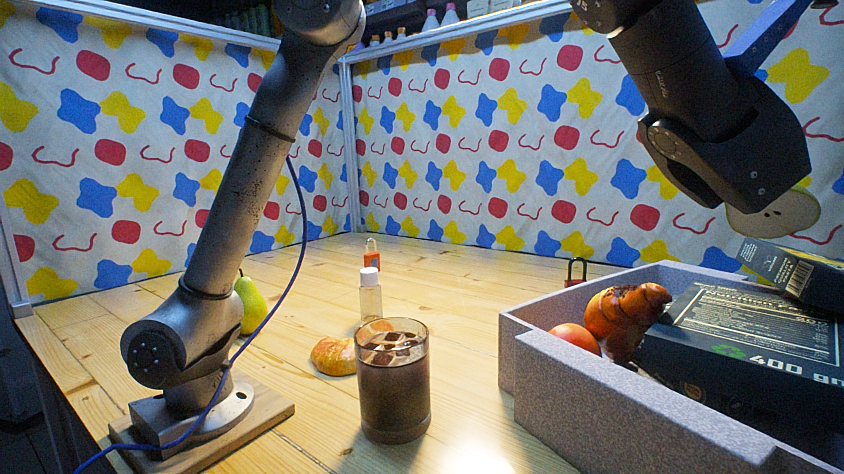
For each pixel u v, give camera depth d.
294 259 1.127
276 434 0.421
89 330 0.697
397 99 1.297
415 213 1.341
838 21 0.674
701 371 0.329
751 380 0.305
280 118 0.350
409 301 0.782
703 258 0.861
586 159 0.977
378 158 1.401
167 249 1.021
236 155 0.358
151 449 0.369
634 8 0.318
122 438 0.403
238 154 0.357
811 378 0.281
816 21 0.692
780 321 0.370
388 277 0.936
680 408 0.290
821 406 0.279
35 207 0.825
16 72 0.779
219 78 1.084
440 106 1.198
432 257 1.099
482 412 0.445
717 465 0.257
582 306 0.555
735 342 0.335
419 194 1.316
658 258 0.911
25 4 0.777
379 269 0.983
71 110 0.847
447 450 0.390
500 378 0.485
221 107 1.095
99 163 0.894
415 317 0.705
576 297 0.547
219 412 0.412
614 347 0.453
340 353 0.535
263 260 1.127
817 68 0.700
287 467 0.376
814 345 0.325
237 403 0.430
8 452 1.482
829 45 0.685
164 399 0.411
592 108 0.946
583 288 0.555
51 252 0.851
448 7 1.361
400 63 1.263
